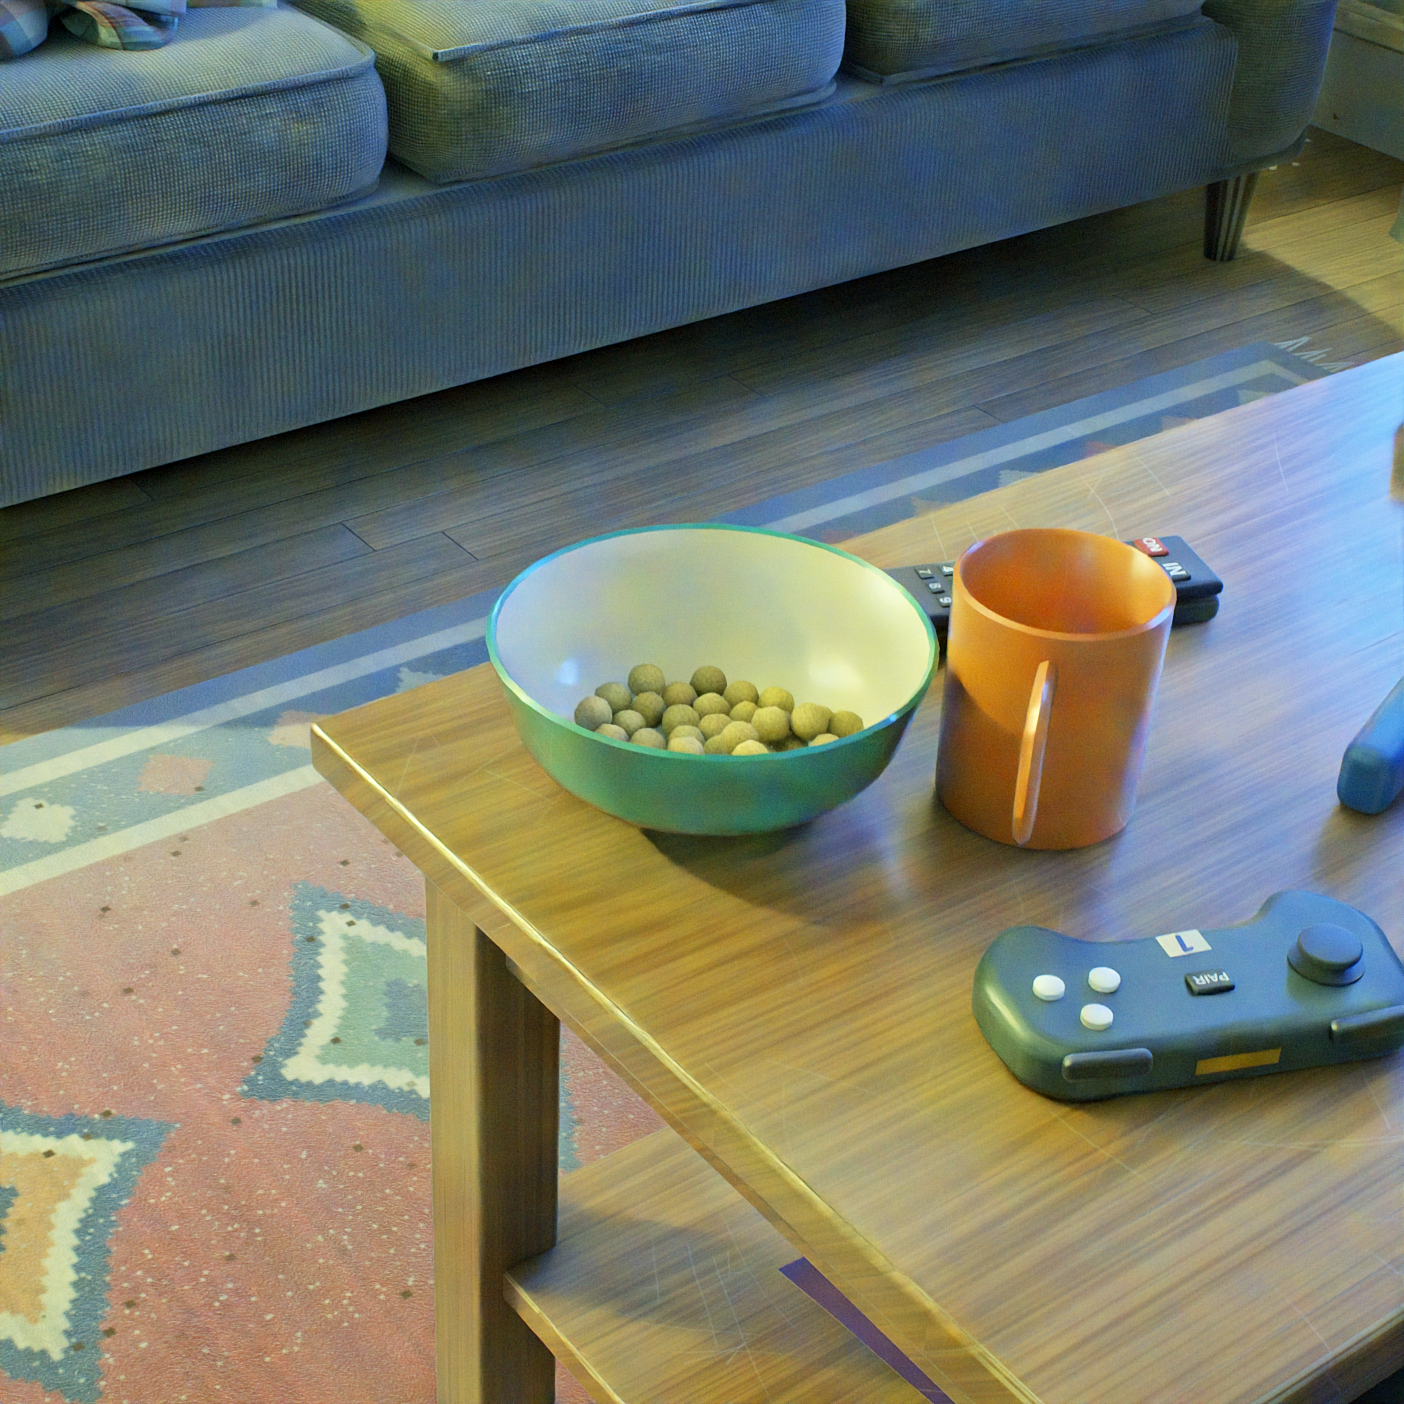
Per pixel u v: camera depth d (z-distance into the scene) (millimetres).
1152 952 823
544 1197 1092
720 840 907
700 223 2036
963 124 2171
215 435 1840
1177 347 2345
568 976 843
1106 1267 732
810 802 865
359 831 1618
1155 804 939
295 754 1690
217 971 1490
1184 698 1005
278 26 1788
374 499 2018
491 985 1004
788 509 2024
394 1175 1348
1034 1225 746
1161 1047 786
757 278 2105
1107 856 909
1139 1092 794
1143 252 2545
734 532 975
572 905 870
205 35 1764
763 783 847
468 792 926
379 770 936
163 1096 1394
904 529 1117
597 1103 1405
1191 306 2431
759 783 847
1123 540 1117
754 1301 1091
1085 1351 704
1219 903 887
